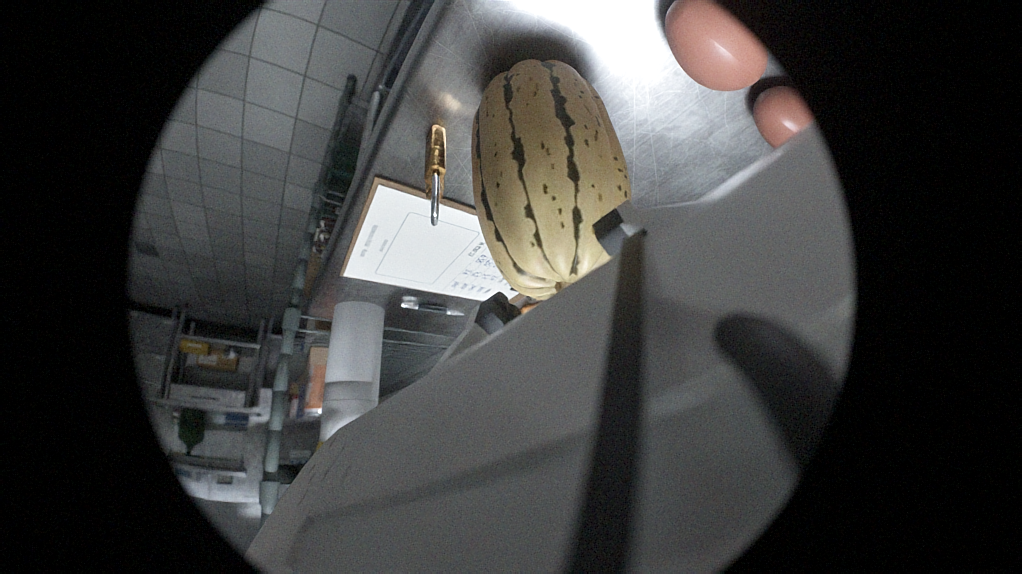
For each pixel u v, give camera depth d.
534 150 0.153
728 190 0.050
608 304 0.053
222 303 2.599
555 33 0.197
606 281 0.058
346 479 0.078
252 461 2.780
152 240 1.688
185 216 1.555
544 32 0.196
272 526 0.080
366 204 0.334
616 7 0.180
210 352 2.720
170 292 2.333
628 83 0.231
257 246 1.892
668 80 0.228
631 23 0.189
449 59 0.209
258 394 2.641
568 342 0.054
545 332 0.061
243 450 2.772
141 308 2.567
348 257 0.425
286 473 1.056
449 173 0.309
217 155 1.242
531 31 0.195
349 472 0.079
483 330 0.121
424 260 0.443
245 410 2.516
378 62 1.000
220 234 1.741
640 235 0.060
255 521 2.571
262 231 1.763
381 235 0.383
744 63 0.156
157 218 1.522
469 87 0.230
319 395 0.736
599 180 0.149
